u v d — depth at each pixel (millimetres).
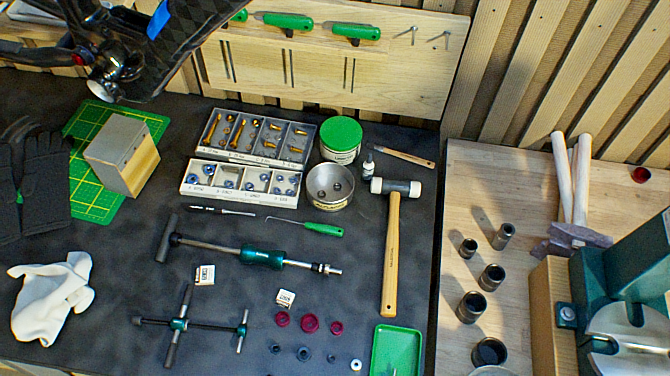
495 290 985
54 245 984
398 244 1010
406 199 1069
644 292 773
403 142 1154
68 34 720
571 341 833
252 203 1051
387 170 1109
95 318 908
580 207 970
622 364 741
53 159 1077
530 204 1097
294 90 1094
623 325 774
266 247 997
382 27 919
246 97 1195
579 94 1047
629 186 1132
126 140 969
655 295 775
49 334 865
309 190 1070
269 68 1051
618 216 1088
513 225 1067
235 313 922
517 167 1150
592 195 1115
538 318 913
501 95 1060
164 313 918
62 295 853
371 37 901
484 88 1076
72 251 978
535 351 903
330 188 1075
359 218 1040
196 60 1119
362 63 999
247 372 866
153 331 899
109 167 959
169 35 559
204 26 520
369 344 899
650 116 1042
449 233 1051
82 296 889
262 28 945
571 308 847
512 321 952
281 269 951
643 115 1042
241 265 974
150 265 968
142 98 713
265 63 1041
